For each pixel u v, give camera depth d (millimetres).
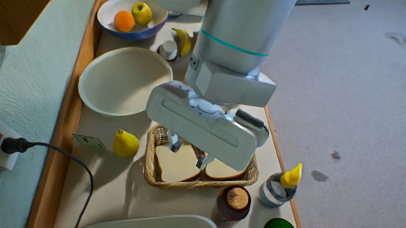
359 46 2226
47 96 540
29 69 478
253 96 283
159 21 859
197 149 609
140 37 769
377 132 1702
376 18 2481
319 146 1635
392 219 1375
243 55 261
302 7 2579
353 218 1376
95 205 537
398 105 1840
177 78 755
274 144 629
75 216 524
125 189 558
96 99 607
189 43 804
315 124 1735
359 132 1700
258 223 519
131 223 341
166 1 285
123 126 654
